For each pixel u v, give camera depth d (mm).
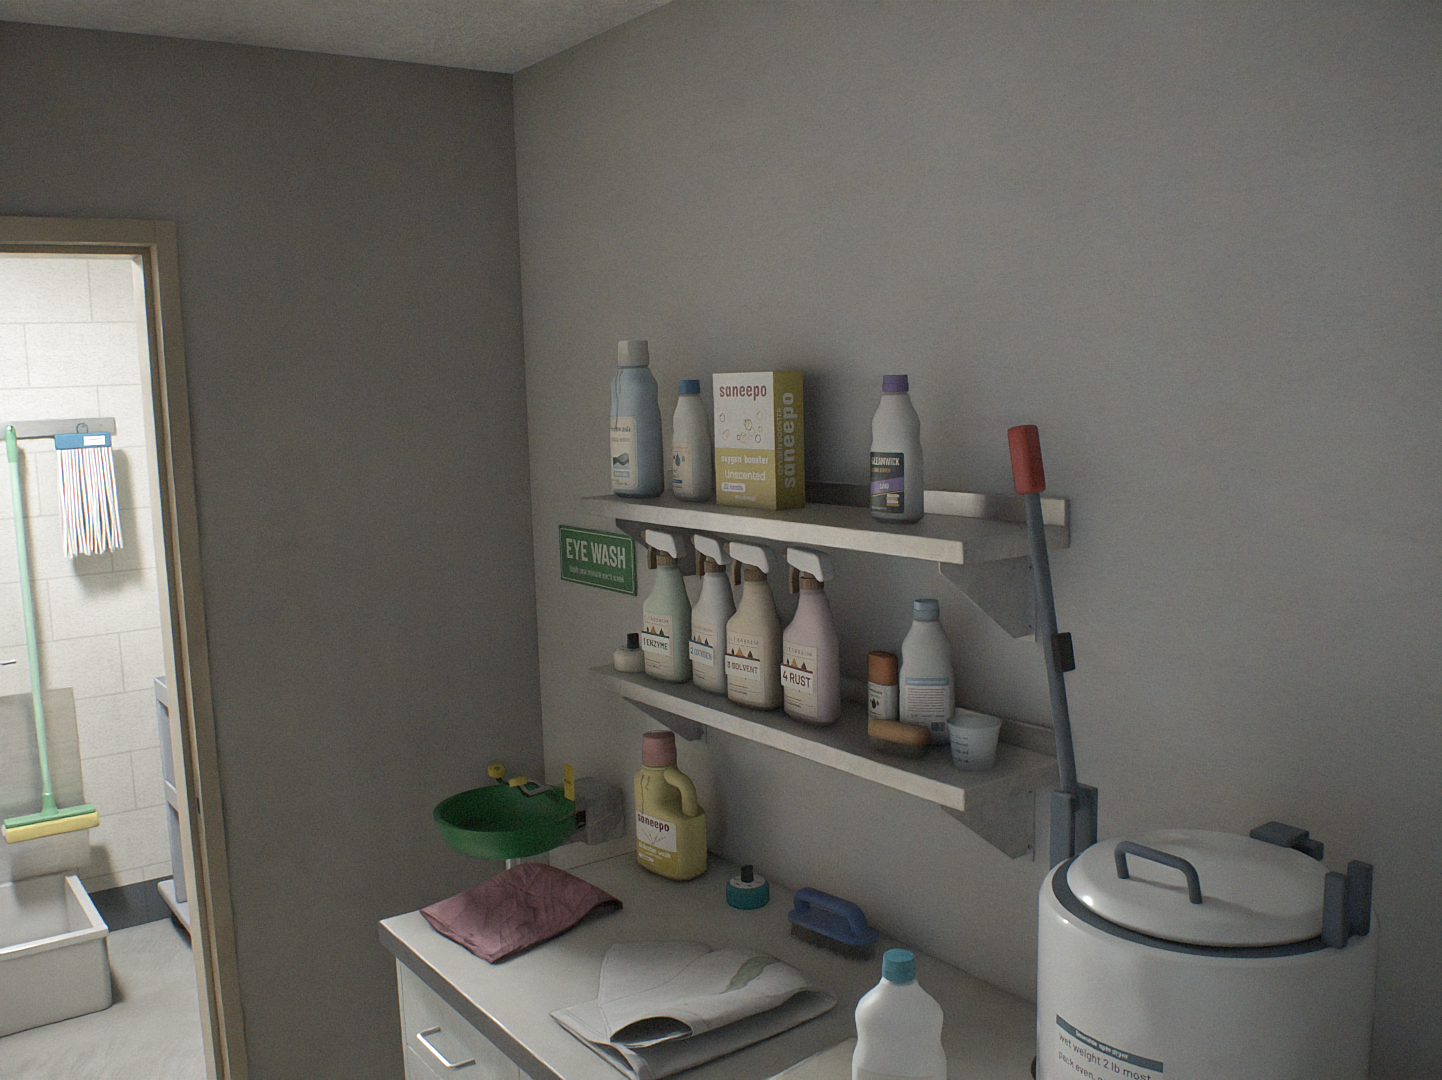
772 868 2269
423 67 2631
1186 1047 1102
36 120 2220
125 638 4209
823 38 1945
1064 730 1350
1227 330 1450
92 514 4039
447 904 2114
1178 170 1479
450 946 2032
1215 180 1441
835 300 1985
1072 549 1663
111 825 4231
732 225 2177
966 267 1761
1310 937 1115
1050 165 1627
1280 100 1367
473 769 2843
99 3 2111
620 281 2480
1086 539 1643
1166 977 1103
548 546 2825
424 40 2450
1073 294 1620
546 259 2706
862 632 2013
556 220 2656
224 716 2511
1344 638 1372
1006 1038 1695
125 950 4109
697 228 2259
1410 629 1312
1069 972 1183
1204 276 1466
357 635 2659
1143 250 1529
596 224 2530
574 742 2819
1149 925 1137
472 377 2759
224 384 2456
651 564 2218
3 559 3972
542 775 2947
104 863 4227
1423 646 1302
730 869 2325
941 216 1789
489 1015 1805
